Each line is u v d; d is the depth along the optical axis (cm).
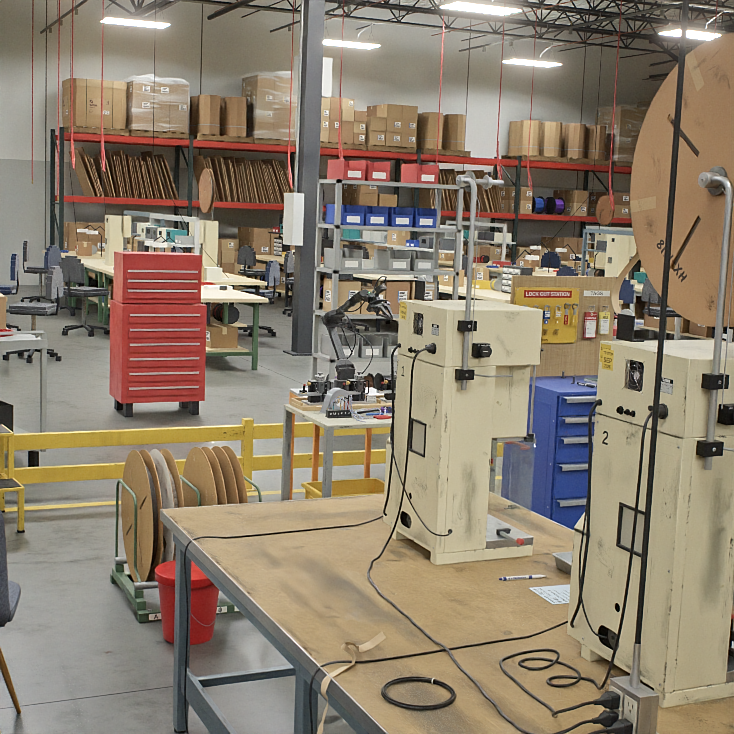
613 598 265.8
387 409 562.4
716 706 253.3
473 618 302.1
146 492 506.4
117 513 548.4
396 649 278.8
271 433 742.1
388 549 360.0
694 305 251.9
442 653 277.5
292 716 416.8
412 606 309.4
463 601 314.9
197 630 478.5
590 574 273.8
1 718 405.3
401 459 364.4
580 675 264.2
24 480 683.4
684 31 218.0
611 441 265.4
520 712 246.4
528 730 237.7
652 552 252.7
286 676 451.8
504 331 344.1
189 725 406.2
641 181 267.7
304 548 357.4
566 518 596.0
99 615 509.0
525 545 357.7
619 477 262.9
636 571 257.9
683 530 246.3
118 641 480.2
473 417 343.9
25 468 683.2
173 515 388.4
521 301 624.3
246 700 428.6
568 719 243.9
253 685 442.1
